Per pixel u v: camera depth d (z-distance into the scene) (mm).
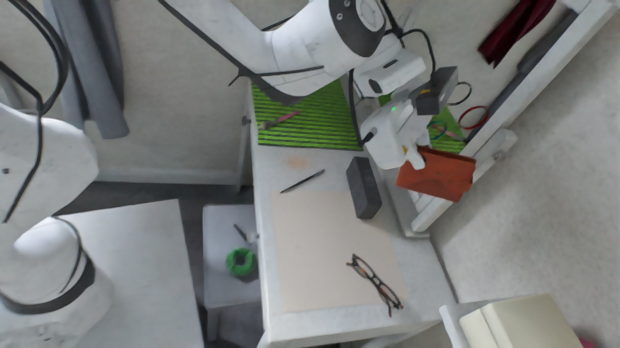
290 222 719
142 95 1180
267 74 408
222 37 365
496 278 628
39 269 408
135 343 579
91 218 703
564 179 511
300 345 668
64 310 503
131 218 727
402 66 412
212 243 972
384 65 435
